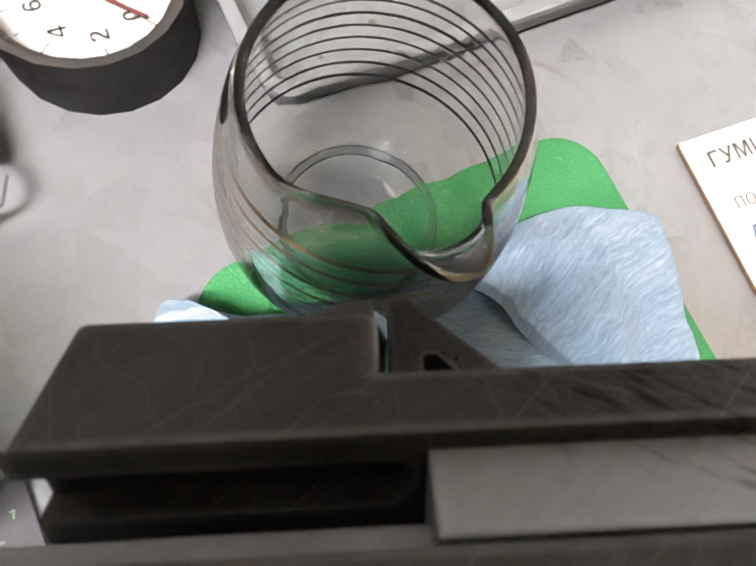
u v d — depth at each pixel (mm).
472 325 194
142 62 199
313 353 56
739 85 261
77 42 200
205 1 235
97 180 209
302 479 56
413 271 128
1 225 201
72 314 196
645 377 53
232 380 53
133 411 50
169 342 57
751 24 272
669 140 248
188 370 54
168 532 55
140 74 203
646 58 258
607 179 234
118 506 54
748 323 230
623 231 209
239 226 139
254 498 55
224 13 212
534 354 200
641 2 266
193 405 51
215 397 51
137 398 51
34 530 176
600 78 252
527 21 242
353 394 52
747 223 239
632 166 242
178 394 52
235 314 199
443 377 53
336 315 61
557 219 210
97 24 203
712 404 50
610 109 248
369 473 56
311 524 55
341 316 61
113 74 196
